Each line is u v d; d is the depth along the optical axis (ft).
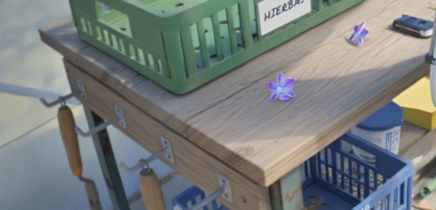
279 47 3.104
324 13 3.253
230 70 2.939
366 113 2.682
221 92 2.778
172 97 2.766
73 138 3.482
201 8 2.655
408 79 2.847
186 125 2.597
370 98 2.672
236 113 2.628
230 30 2.827
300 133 2.481
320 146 2.515
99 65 3.064
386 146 5.162
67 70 3.562
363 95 2.688
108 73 2.997
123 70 3.004
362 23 3.067
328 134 2.529
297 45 3.110
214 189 2.793
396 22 3.172
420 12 3.350
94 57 3.141
